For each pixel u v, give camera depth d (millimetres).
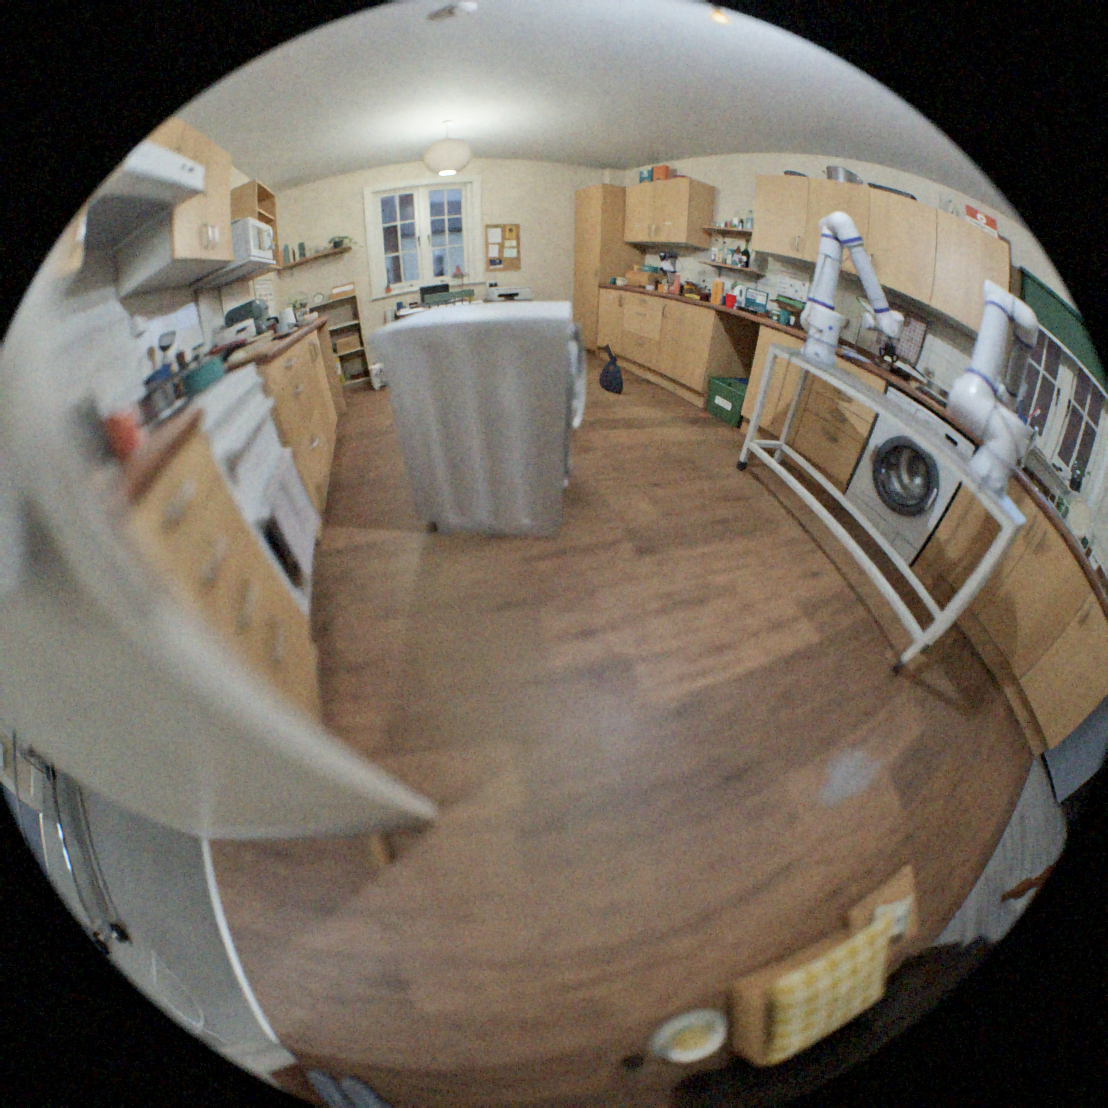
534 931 570
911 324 1088
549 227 2987
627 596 1315
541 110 1113
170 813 369
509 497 1404
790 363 1747
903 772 713
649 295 2625
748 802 778
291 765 331
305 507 1180
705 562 1440
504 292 3101
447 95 768
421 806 686
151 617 151
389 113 835
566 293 3684
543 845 739
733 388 2554
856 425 1490
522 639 1186
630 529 1581
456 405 1137
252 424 779
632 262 3079
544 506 1426
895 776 714
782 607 1265
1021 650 640
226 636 527
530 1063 244
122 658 143
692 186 1776
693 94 627
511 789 846
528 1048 290
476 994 422
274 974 308
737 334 2300
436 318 1006
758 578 1376
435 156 1347
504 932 565
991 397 449
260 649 654
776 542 1539
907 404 1131
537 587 1345
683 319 2418
